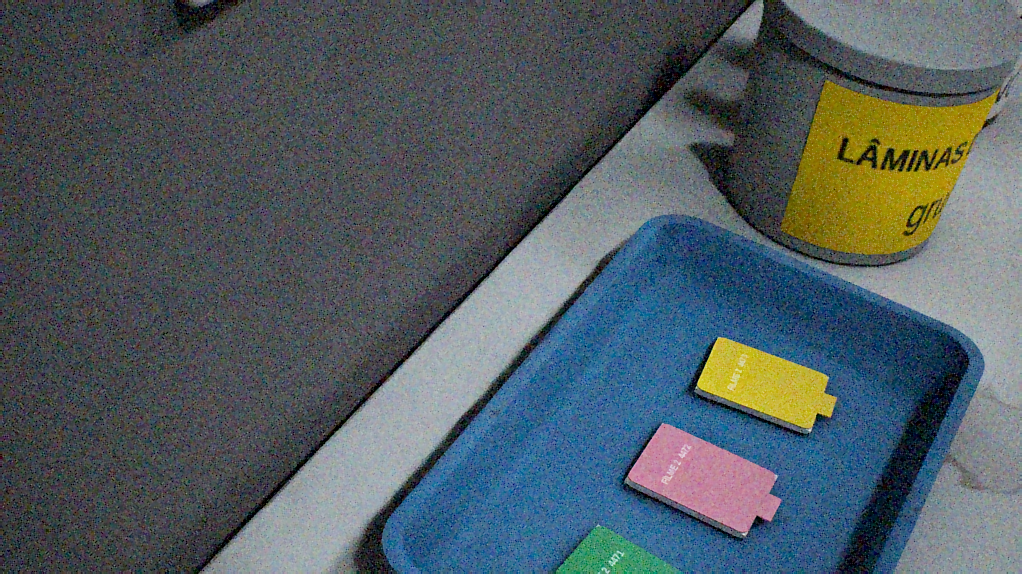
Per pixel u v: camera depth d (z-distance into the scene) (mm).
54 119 337
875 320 601
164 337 422
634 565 500
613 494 530
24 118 327
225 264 436
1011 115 784
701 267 625
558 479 531
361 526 503
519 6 559
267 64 411
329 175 474
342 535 499
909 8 629
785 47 623
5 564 395
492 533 507
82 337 384
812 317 611
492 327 591
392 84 488
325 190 476
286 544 492
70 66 334
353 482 518
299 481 514
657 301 616
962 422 591
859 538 529
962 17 631
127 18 346
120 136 363
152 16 354
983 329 640
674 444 547
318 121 452
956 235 691
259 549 489
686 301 619
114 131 360
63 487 406
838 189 634
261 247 452
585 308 568
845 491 549
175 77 374
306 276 489
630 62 715
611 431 554
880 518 533
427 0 486
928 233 668
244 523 526
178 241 407
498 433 519
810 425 566
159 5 355
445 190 568
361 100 473
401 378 561
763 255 613
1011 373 620
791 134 634
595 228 652
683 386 579
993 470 573
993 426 592
